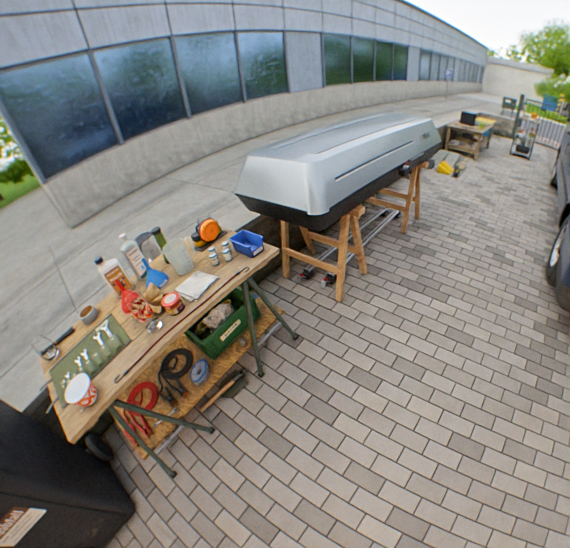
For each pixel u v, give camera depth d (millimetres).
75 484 684
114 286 991
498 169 4352
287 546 994
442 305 2063
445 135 4722
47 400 881
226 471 1214
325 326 1906
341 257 1853
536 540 984
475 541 1016
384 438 1394
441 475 1254
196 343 1428
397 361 1728
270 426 1411
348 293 2130
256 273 2132
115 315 970
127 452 1187
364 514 1124
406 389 1596
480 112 6326
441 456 1323
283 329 1879
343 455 1325
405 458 1319
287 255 2130
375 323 1934
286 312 1987
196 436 1325
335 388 1592
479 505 1138
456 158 4346
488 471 1255
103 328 904
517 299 2125
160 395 1185
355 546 1015
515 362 1719
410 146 1927
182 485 1125
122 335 896
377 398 1555
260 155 1374
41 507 509
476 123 4676
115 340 859
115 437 1231
